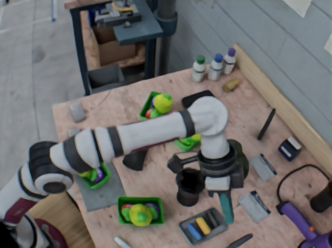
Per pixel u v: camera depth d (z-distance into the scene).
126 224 0.526
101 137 0.306
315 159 0.857
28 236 0.321
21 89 1.507
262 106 0.973
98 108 0.749
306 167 0.823
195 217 0.602
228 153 0.451
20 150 1.188
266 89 0.981
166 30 1.202
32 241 0.329
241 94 0.987
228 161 0.428
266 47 0.959
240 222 0.630
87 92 1.664
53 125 1.448
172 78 0.945
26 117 1.378
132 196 0.590
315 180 0.793
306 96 0.866
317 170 0.824
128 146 0.326
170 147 0.742
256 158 0.801
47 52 1.871
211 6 1.185
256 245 0.588
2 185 0.940
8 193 0.243
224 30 1.143
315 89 0.824
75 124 0.675
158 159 0.700
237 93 0.985
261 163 0.792
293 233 0.638
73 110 0.691
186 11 1.390
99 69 1.556
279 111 0.951
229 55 0.996
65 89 1.696
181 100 0.885
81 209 0.502
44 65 1.764
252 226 0.629
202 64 0.920
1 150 1.098
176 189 0.651
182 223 0.579
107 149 0.306
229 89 0.959
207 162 0.434
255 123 0.906
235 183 0.452
